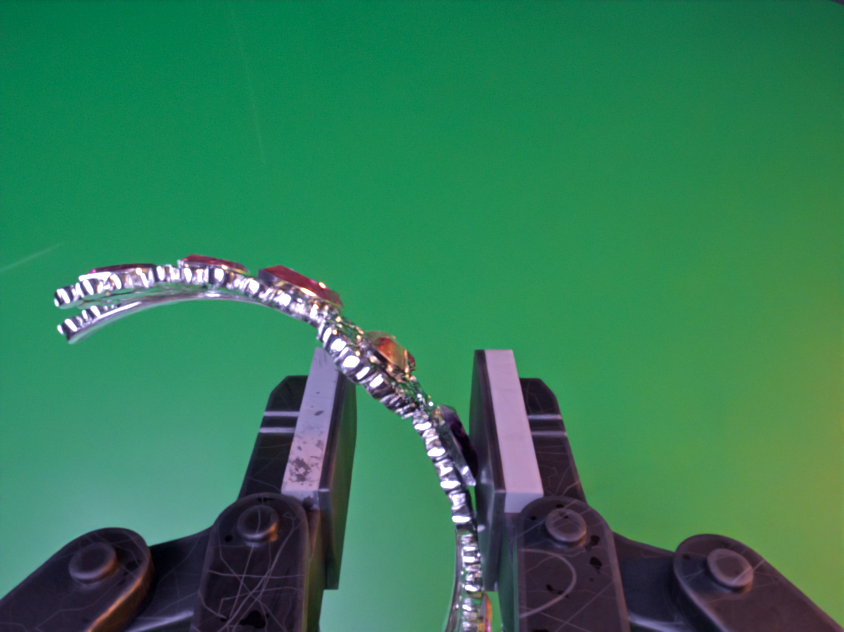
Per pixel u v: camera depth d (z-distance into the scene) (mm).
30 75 439
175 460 304
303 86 429
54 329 339
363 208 377
